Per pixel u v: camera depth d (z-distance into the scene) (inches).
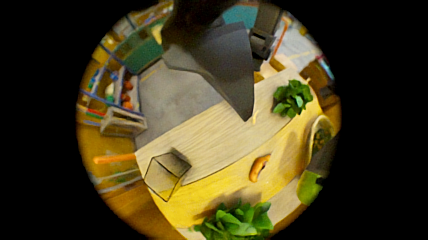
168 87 50.38
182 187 7.24
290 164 6.25
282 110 7.13
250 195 6.16
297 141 6.73
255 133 7.81
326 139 4.20
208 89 45.81
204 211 6.19
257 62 7.84
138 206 19.67
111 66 35.88
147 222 10.54
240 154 7.51
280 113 7.90
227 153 7.70
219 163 7.54
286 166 6.30
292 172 5.91
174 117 44.08
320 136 5.02
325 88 5.75
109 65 33.45
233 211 4.76
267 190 5.98
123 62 40.04
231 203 6.18
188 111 43.87
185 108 44.57
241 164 7.23
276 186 5.89
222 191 6.72
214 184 7.02
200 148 8.15
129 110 35.94
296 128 7.12
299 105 4.67
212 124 8.62
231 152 7.67
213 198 6.59
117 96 29.83
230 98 2.07
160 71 56.59
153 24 30.30
